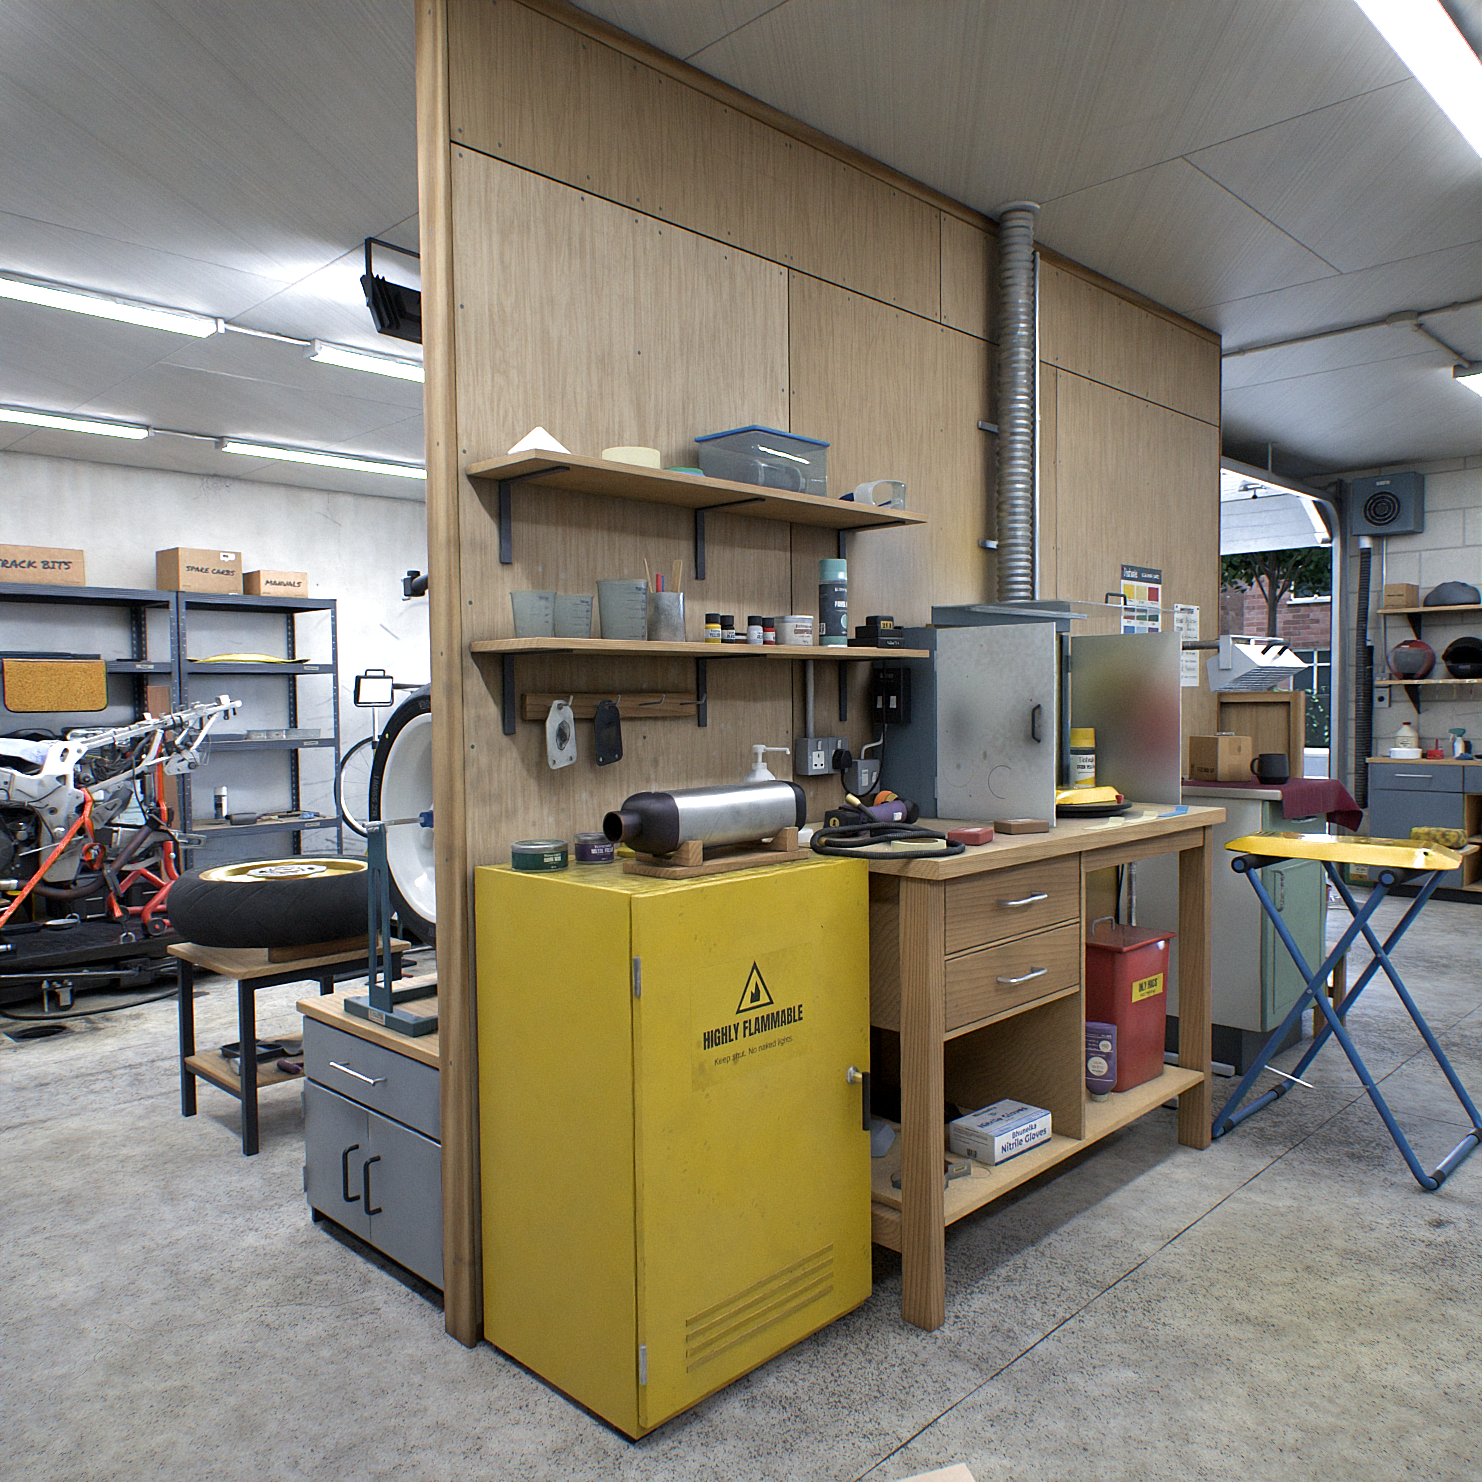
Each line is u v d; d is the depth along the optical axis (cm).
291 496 734.1
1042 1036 267.2
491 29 215.5
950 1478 136.3
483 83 214.6
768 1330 206.3
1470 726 689.4
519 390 221.5
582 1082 194.3
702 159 253.6
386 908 245.8
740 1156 200.4
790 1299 210.0
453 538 211.7
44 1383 209.3
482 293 215.3
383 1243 245.1
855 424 292.3
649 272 243.6
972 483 329.4
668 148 246.6
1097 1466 183.4
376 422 570.3
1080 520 372.9
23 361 462.2
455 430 211.5
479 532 216.0
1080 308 369.9
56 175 300.1
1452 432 621.5
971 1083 281.3
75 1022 445.2
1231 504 733.3
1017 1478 180.8
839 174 285.9
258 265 363.3
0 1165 308.2
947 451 320.5
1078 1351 215.3
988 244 332.5
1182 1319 225.8
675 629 230.5
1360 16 236.0
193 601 634.8
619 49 236.4
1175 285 390.8
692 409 253.1
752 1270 203.1
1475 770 645.4
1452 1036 406.8
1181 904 309.7
